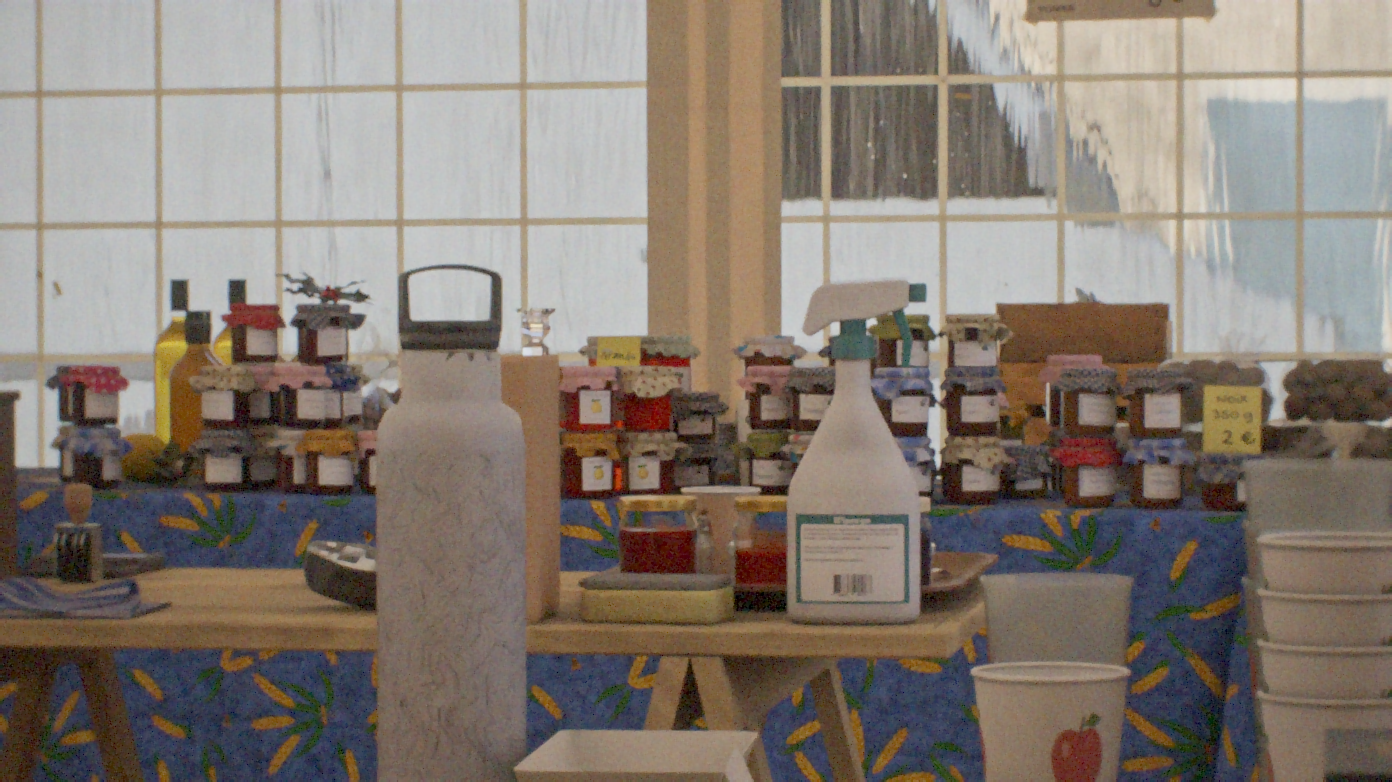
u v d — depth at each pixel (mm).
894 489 2798
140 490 5026
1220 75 6705
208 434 4931
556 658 4693
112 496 4959
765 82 6852
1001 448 4647
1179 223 6724
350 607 2991
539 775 1641
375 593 2949
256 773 4863
